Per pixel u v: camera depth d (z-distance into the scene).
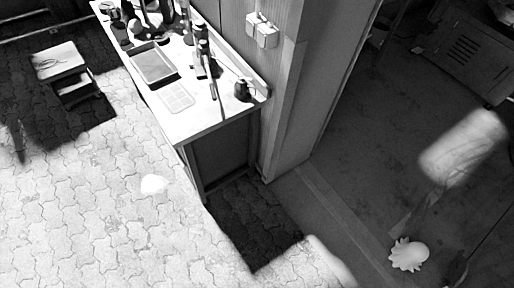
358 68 2.710
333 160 2.076
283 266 1.626
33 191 1.765
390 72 2.717
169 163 1.964
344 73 1.317
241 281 1.564
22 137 1.993
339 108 2.382
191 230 1.709
